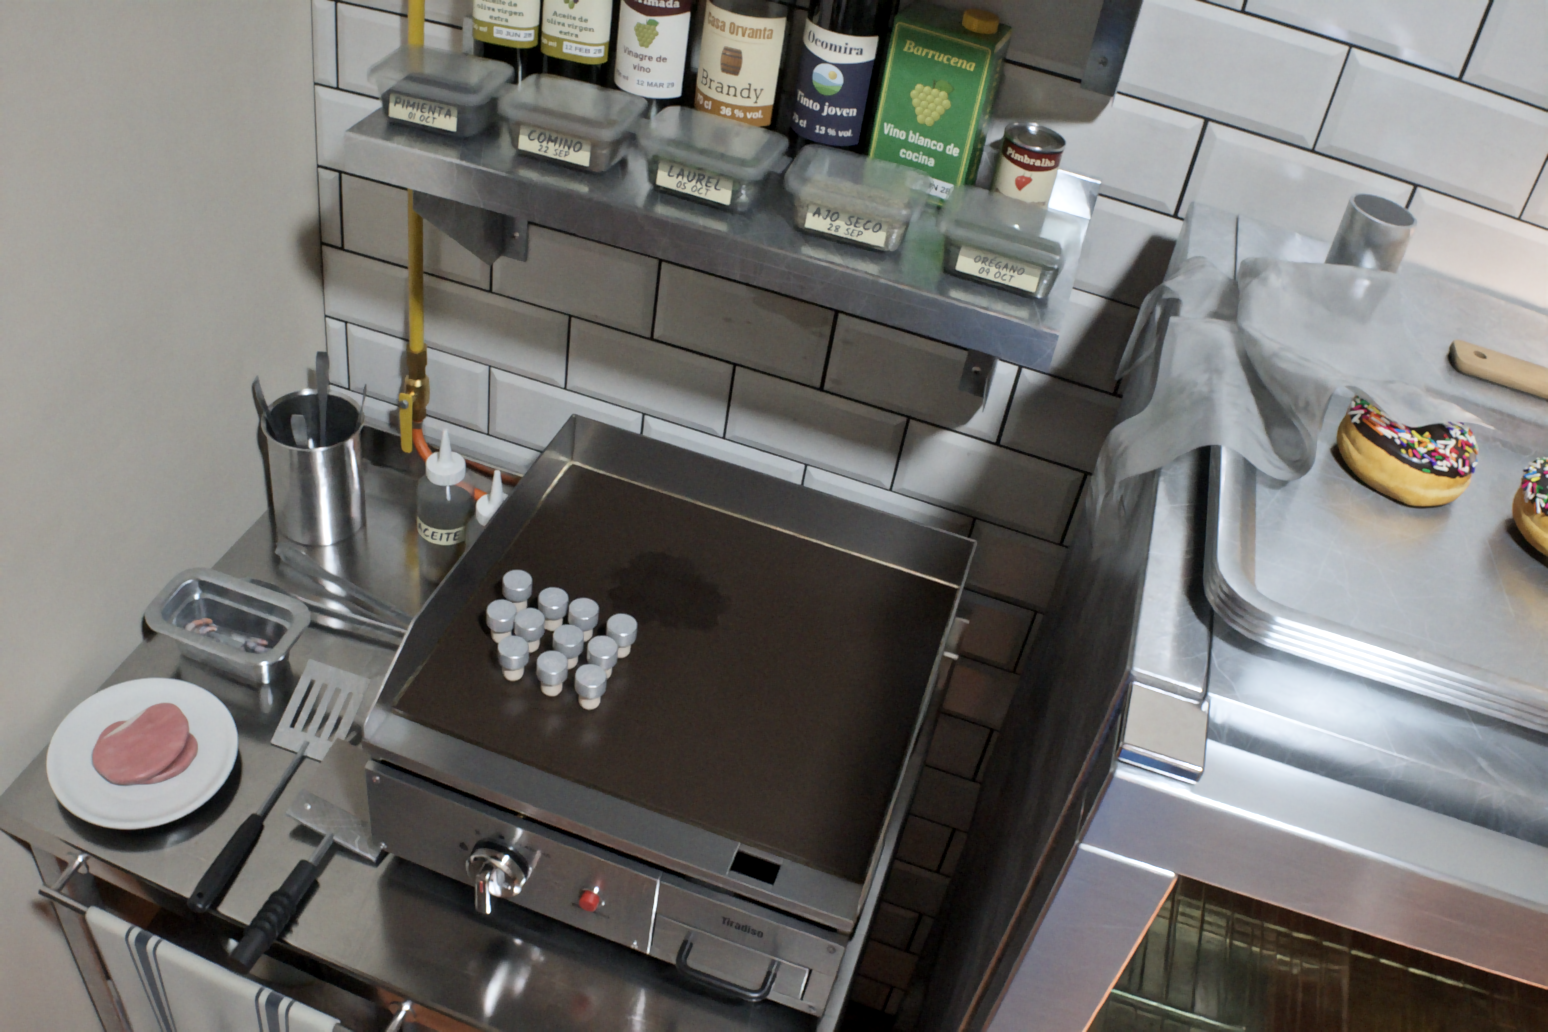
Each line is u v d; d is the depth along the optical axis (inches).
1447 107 43.74
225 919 48.48
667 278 58.28
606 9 48.81
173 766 52.11
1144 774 26.58
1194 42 45.48
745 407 60.93
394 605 61.90
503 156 47.44
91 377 49.64
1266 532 30.94
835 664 52.95
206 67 50.35
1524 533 31.78
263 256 58.86
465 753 47.37
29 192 43.12
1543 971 26.03
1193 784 26.54
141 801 51.09
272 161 57.08
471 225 55.97
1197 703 27.53
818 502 57.16
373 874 50.85
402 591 62.66
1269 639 27.82
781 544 57.93
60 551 50.85
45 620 51.09
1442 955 26.67
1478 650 28.74
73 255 46.42
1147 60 46.40
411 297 61.68
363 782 52.78
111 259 48.62
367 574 63.17
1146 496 33.73
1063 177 49.48
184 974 47.93
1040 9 46.59
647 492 59.33
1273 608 27.65
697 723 49.67
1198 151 47.90
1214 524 29.82
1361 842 25.88
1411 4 42.21
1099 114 48.16
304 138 58.94
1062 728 36.45
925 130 47.32
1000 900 37.73
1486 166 44.41
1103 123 48.31
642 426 63.65
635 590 54.52
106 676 56.40
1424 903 25.97
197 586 58.11
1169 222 49.77
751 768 48.40
